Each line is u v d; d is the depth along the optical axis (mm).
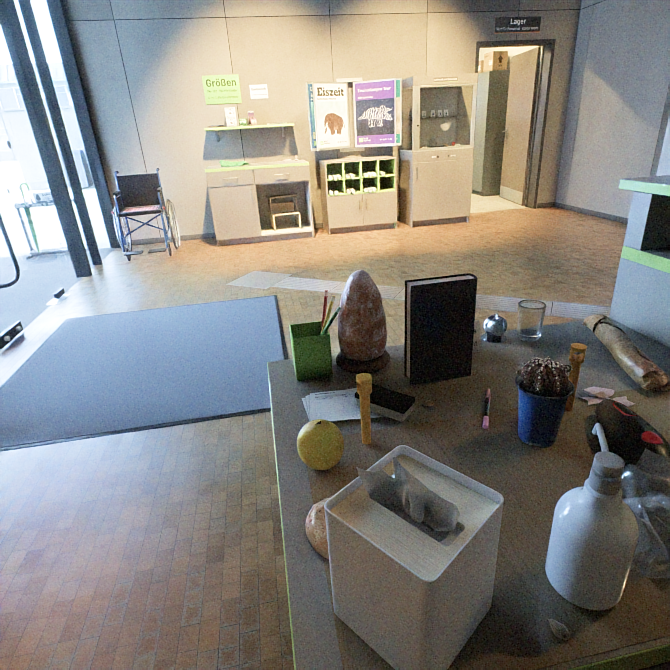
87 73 5185
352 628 492
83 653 1240
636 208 1085
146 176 5271
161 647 1244
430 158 5742
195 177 5813
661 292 1045
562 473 694
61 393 2527
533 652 465
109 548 1555
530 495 657
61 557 1532
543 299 3440
